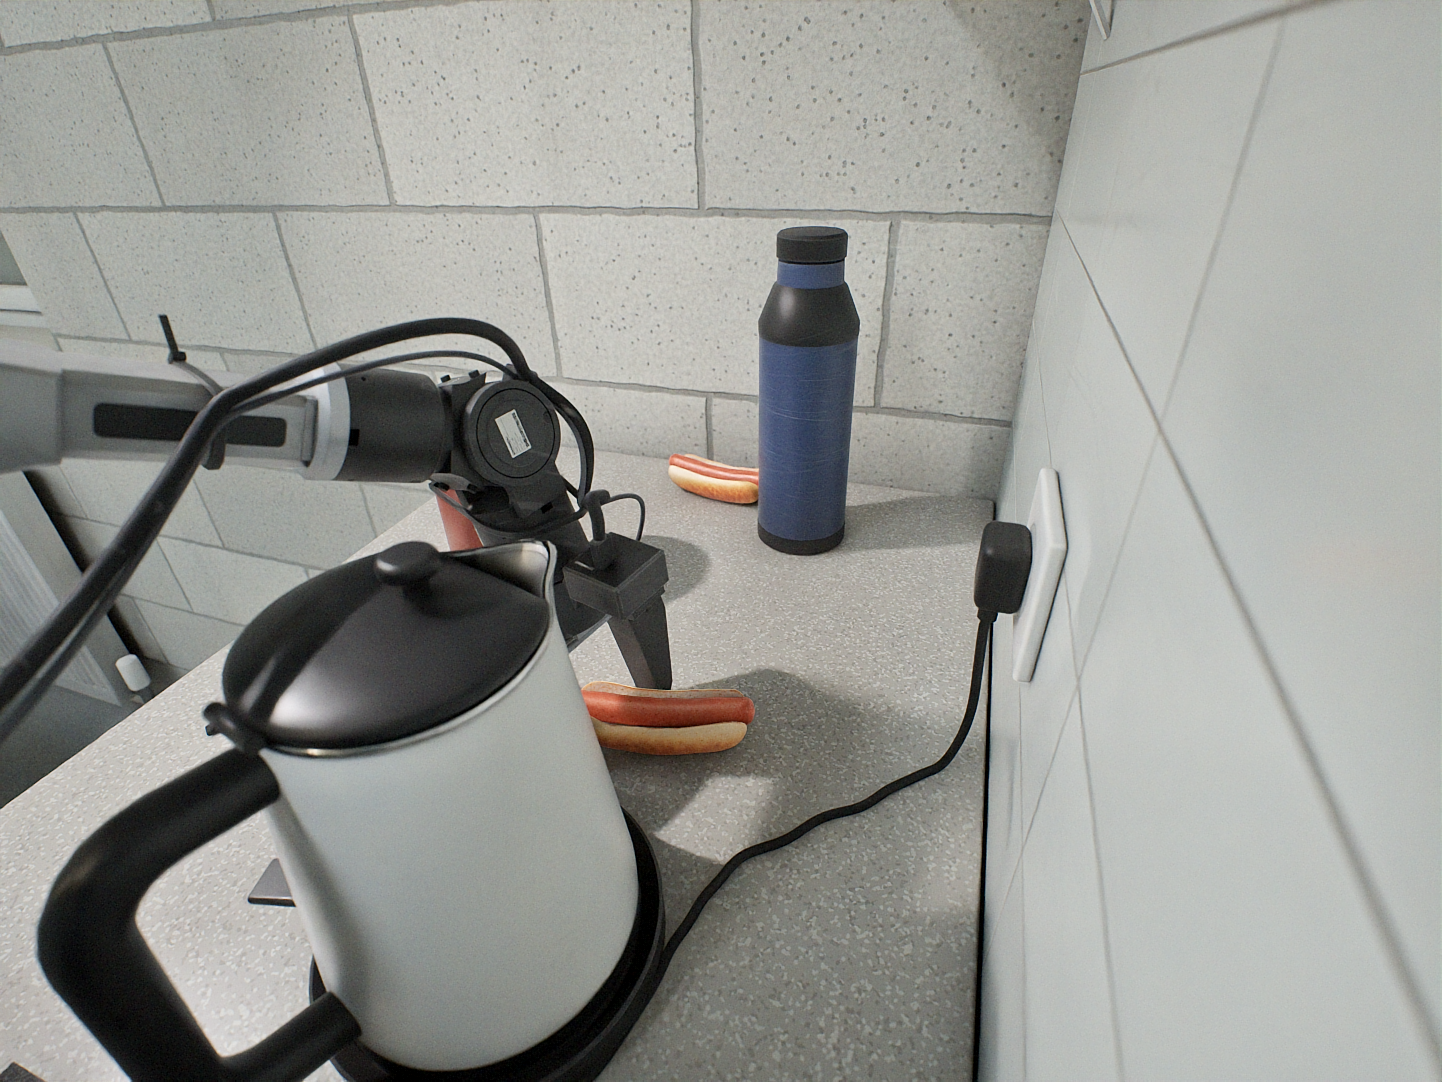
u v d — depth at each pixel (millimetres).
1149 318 236
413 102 783
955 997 353
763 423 657
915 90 628
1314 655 106
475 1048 296
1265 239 148
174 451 258
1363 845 87
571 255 815
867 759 484
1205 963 124
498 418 375
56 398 250
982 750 488
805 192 700
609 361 869
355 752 224
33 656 198
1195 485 169
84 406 260
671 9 657
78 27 872
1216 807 130
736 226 739
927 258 695
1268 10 165
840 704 529
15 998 360
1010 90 605
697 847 430
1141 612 196
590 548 382
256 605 1413
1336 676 99
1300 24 145
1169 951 140
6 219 1090
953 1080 322
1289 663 113
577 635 451
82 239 1057
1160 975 142
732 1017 348
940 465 799
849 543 719
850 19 617
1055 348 474
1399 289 98
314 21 772
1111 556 239
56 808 463
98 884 200
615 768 483
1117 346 280
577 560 397
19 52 920
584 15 683
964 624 604
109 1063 334
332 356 284
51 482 1438
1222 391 160
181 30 828
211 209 949
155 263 1033
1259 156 158
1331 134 125
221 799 223
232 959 377
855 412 800
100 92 911
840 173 682
